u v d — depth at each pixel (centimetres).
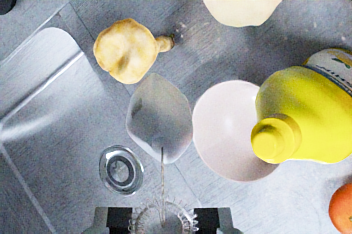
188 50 72.4
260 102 50.4
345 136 49.7
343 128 49.6
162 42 70.4
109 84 77.7
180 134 36.9
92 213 104.5
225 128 70.8
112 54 67.6
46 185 107.4
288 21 66.9
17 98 102.8
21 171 109.2
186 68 72.9
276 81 51.3
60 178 105.9
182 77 73.4
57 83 102.3
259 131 45.4
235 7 64.9
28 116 106.1
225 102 69.9
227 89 67.8
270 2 64.2
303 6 65.9
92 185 103.4
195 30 71.5
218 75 71.4
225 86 66.8
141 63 65.0
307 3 65.7
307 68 54.4
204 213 27.5
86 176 103.5
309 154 48.2
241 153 70.3
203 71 72.1
